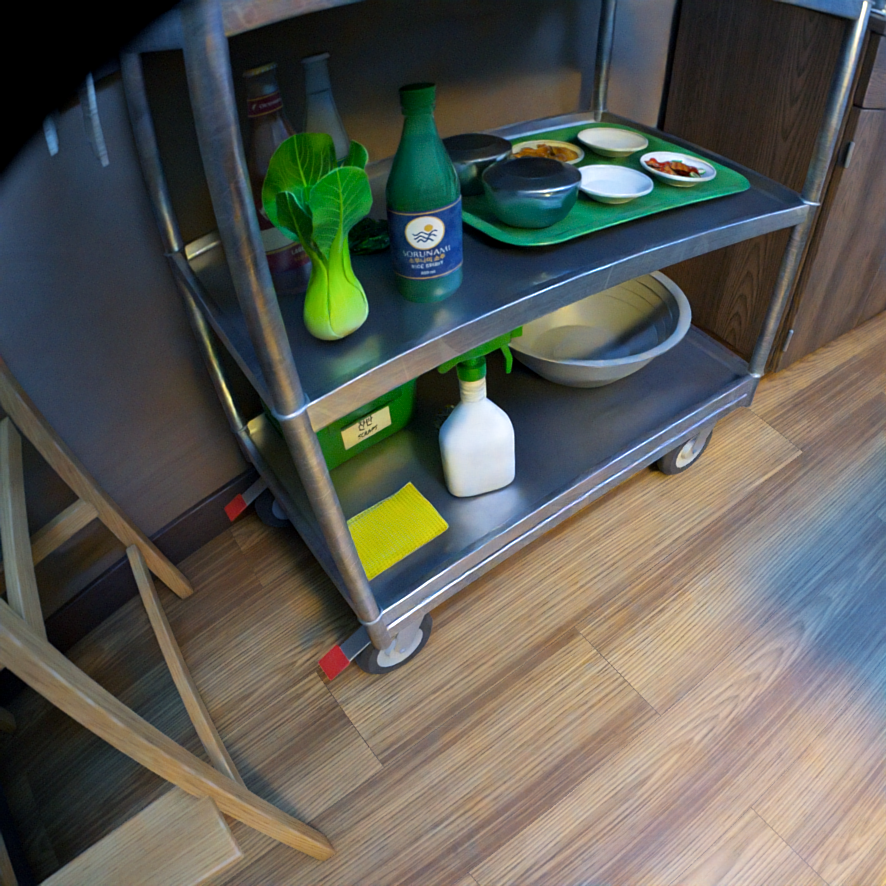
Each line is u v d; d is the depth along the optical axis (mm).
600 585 1026
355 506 829
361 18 517
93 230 500
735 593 1035
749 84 793
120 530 734
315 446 479
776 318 879
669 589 1031
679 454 1088
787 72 726
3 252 411
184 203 576
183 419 822
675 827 841
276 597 975
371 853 792
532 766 874
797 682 962
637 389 974
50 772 770
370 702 902
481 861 801
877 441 1251
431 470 866
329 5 212
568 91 826
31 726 802
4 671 772
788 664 977
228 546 1016
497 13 623
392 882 774
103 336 619
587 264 596
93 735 817
